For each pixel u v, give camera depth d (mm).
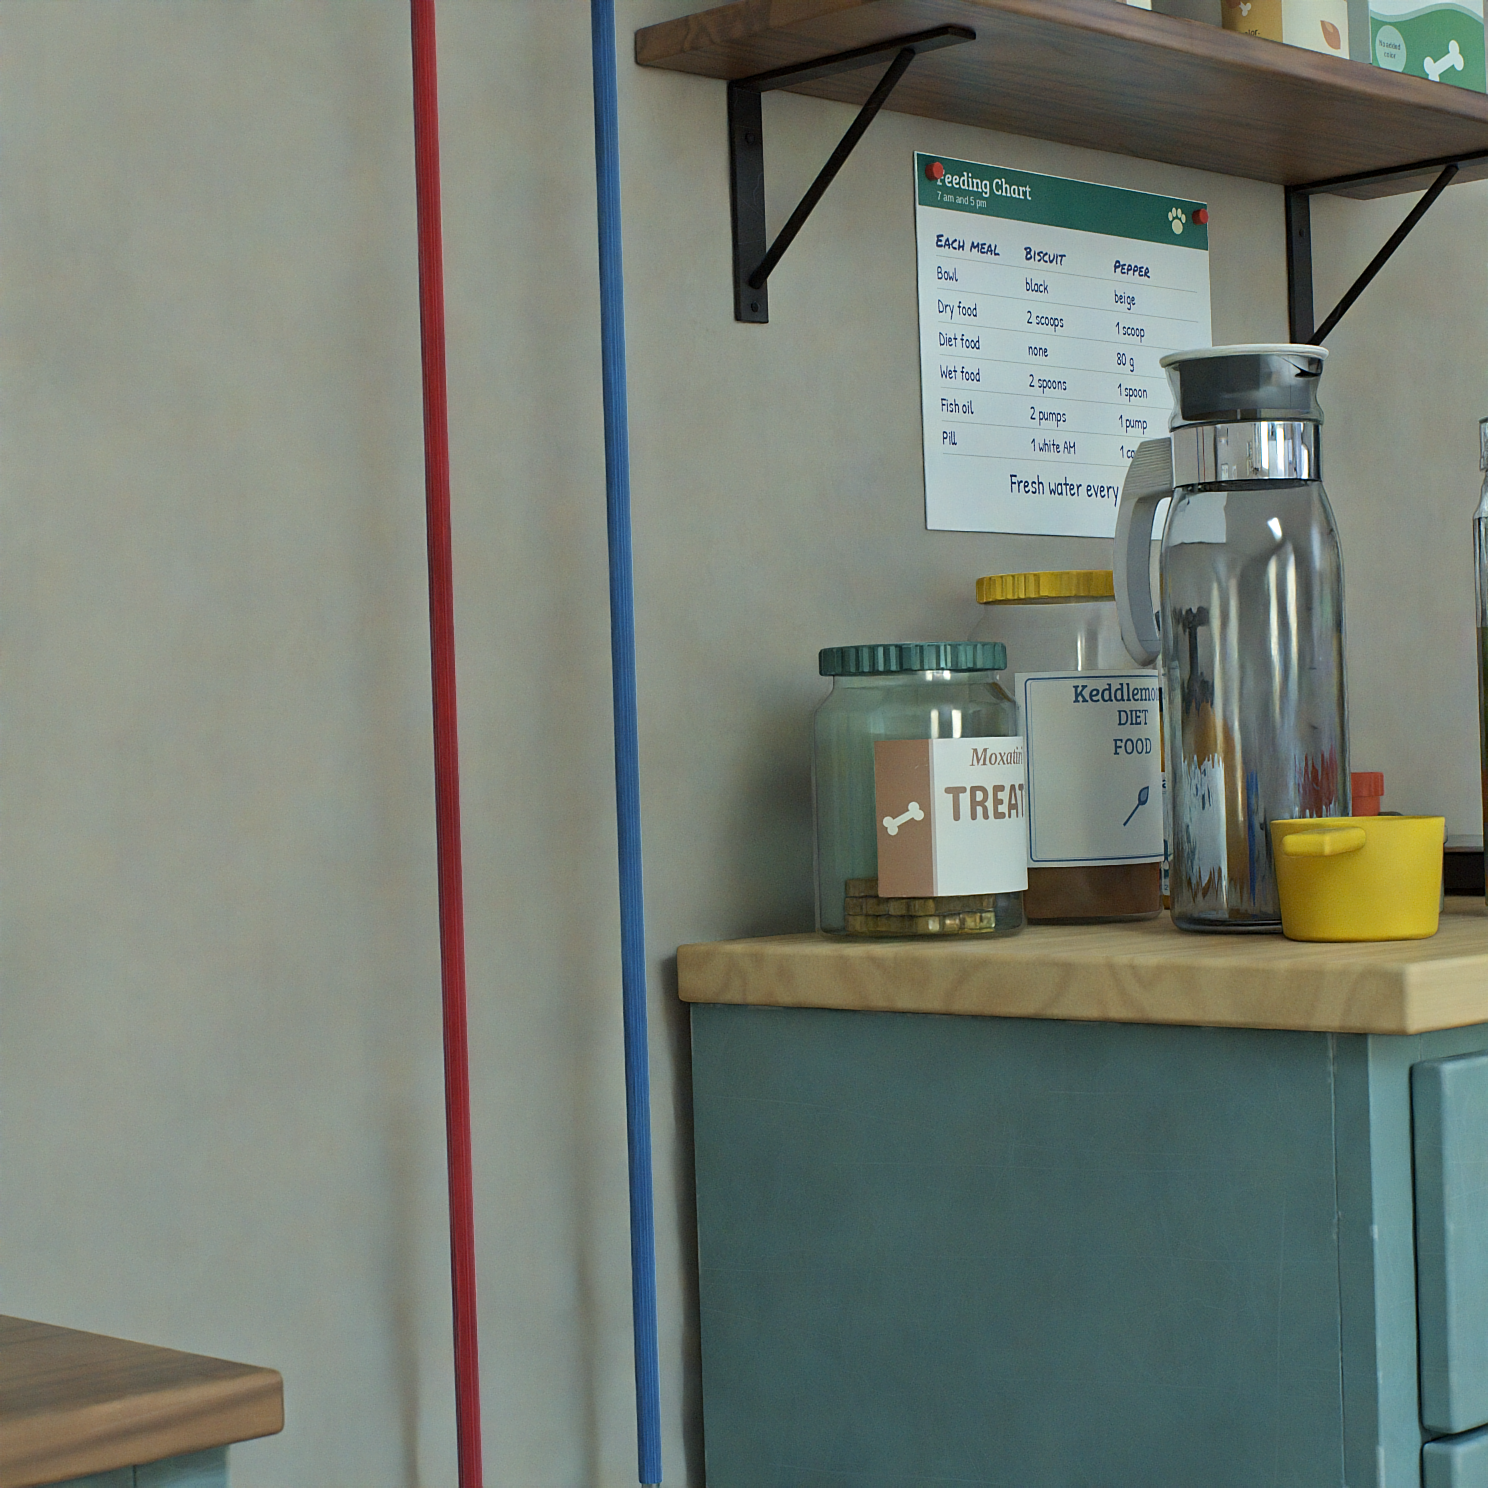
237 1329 1414
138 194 1391
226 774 1418
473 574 1526
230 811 1419
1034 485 1832
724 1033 1578
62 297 1361
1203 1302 1366
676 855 1619
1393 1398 1309
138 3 1393
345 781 1466
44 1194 1343
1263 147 1888
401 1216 1484
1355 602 2074
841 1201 1522
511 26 1552
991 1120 1452
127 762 1380
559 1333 1553
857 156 1733
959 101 1727
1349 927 1422
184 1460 1001
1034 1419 1437
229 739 1419
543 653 1557
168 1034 1391
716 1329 1587
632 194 1609
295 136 1454
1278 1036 1335
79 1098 1357
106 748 1372
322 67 1466
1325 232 2060
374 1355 1470
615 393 1511
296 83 1455
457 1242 1429
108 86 1381
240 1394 991
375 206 1487
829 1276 1529
